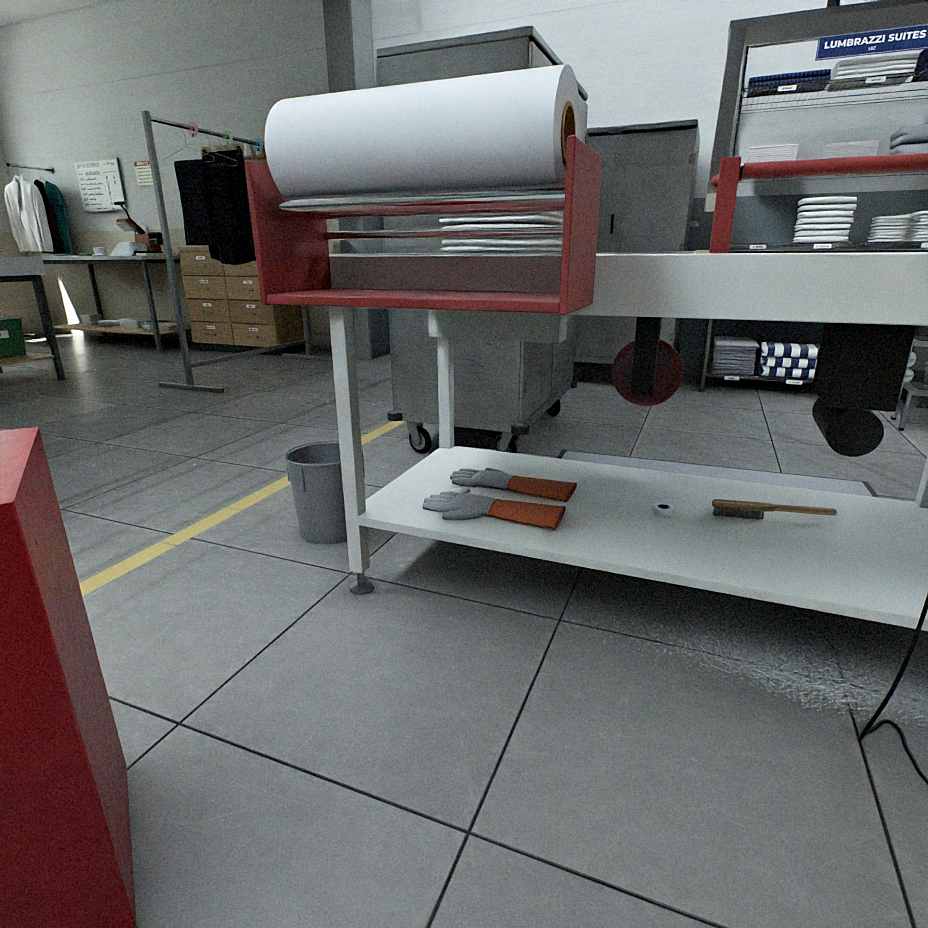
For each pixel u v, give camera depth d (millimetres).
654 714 1135
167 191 5620
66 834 693
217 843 892
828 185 3687
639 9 3773
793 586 1151
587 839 894
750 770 1011
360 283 1231
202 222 3759
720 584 1170
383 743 1072
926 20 1162
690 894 817
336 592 1553
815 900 808
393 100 904
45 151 6044
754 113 3715
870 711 1140
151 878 842
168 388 3956
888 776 998
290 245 1115
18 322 4125
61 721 653
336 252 5139
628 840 892
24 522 599
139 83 5363
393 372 2493
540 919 787
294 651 1323
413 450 2674
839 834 899
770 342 3752
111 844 727
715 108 3784
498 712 1143
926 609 958
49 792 669
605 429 2975
